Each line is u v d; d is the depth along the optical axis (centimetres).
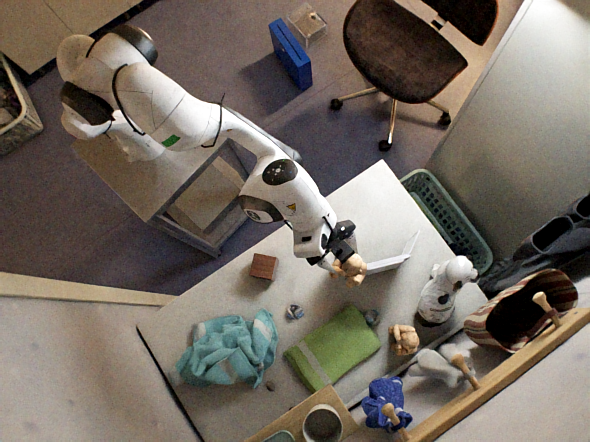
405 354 126.7
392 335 135.3
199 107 85.4
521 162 145.2
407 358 133.7
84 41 88.6
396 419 74.4
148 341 139.8
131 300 149.9
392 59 196.3
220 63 258.2
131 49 84.7
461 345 117.3
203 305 140.9
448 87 246.0
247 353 129.5
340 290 139.1
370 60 198.1
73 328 107.7
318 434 105.5
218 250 226.9
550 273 88.0
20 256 242.9
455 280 114.9
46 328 97.1
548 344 72.3
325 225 93.2
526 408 60.0
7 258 243.2
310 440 99.6
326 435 105.4
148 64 88.7
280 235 143.8
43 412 79.5
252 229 237.1
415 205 142.8
